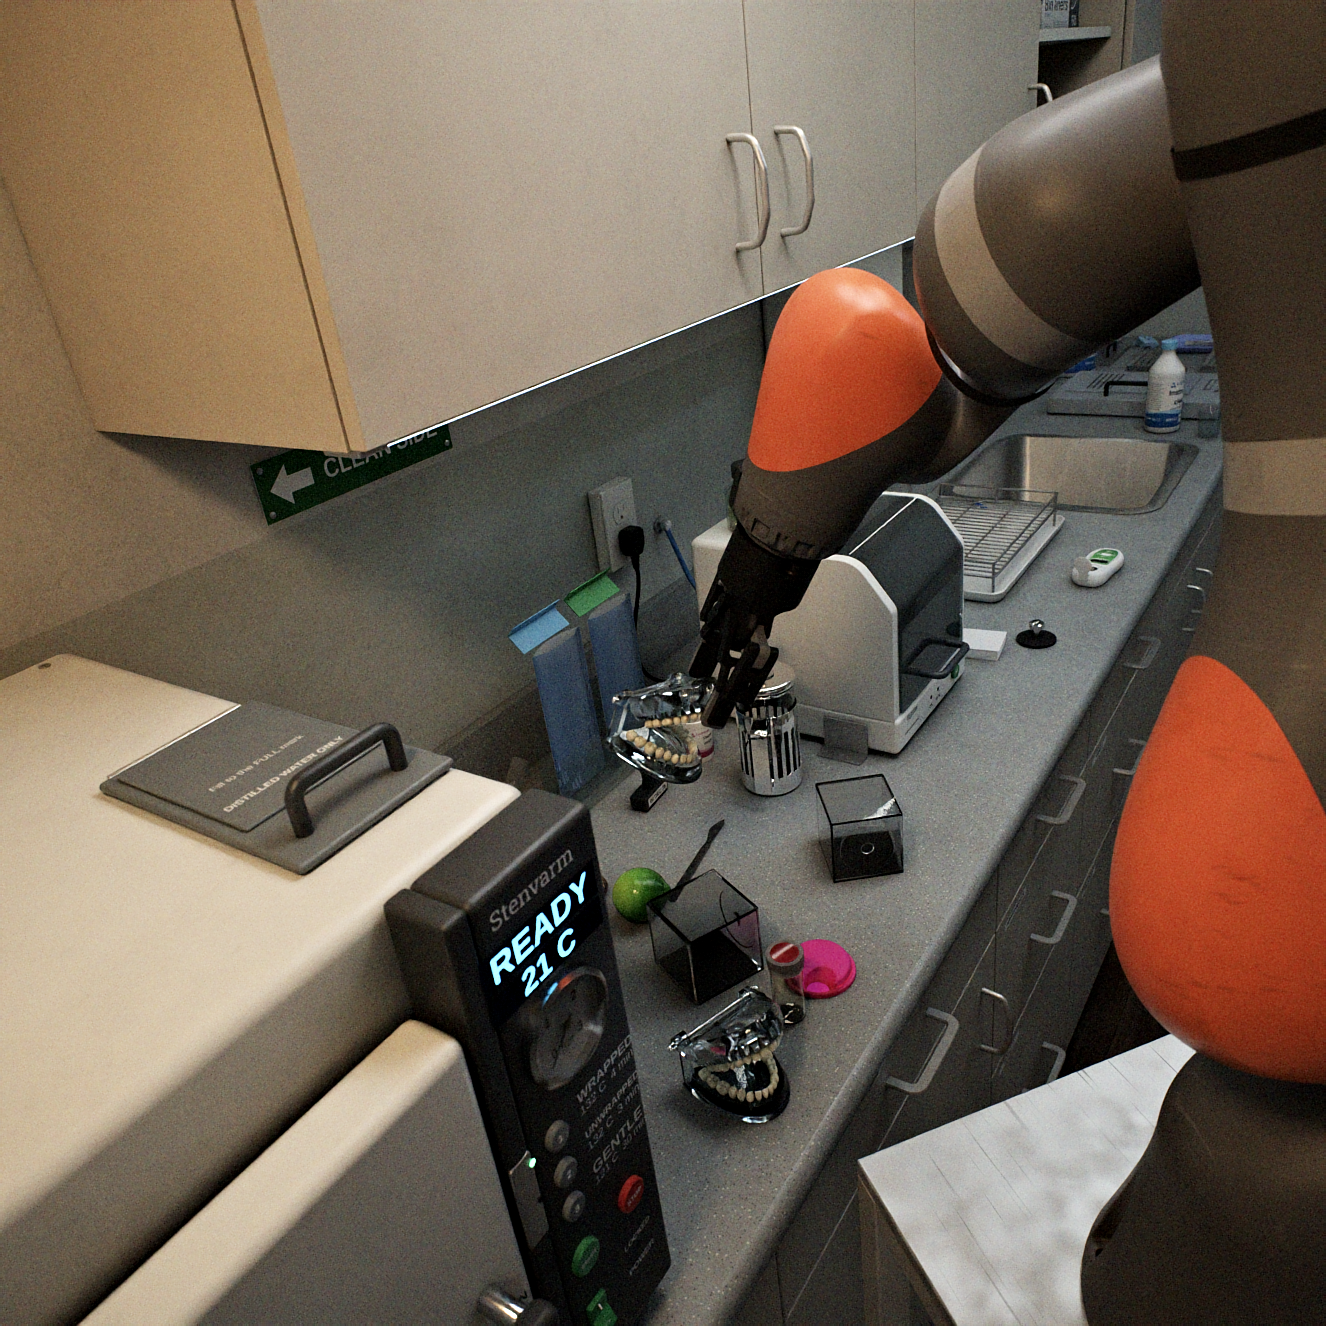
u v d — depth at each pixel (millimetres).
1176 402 2321
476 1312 569
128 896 548
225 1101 465
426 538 1224
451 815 580
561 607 1450
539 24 781
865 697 1316
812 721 1379
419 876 544
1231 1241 602
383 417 724
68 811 630
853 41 1172
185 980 486
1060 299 578
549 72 798
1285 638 480
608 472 1485
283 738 659
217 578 1013
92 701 761
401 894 524
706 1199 828
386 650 1203
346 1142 475
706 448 1683
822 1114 885
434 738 1290
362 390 705
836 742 1369
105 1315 414
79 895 554
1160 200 542
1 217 810
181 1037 454
